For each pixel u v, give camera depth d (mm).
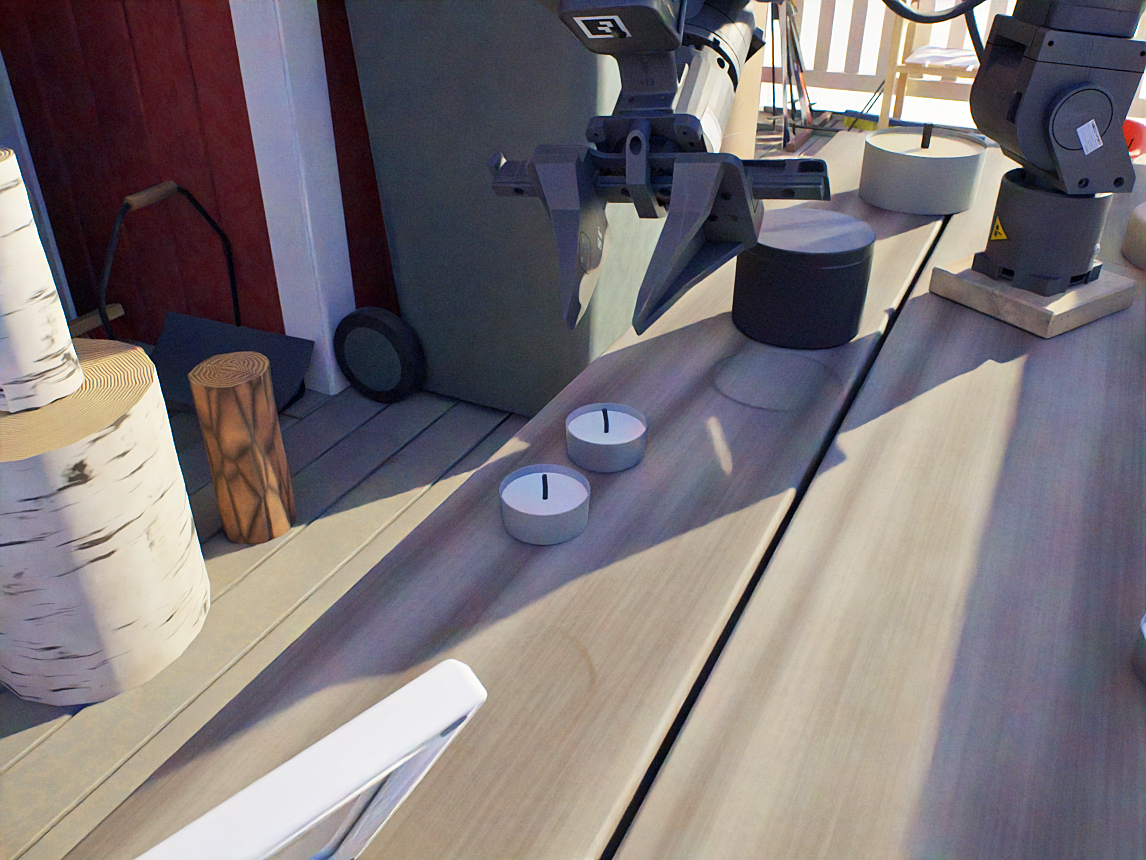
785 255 523
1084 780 297
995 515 414
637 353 547
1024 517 413
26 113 2064
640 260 1856
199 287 2067
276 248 1883
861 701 324
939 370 528
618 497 426
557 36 1459
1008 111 528
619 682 332
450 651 345
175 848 147
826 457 454
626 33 425
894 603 366
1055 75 507
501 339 1813
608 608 364
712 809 288
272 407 1510
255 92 1729
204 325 2045
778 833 281
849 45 3906
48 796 1160
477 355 1861
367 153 1951
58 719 1262
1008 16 537
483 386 1895
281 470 1560
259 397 1471
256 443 1496
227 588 1488
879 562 387
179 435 1870
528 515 389
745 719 318
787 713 320
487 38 1514
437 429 1886
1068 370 528
